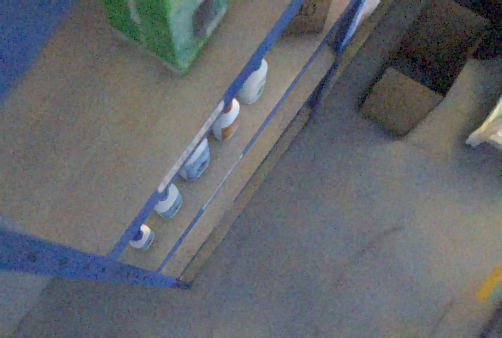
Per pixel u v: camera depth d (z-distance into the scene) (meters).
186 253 1.440
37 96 0.633
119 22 0.579
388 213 1.963
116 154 0.625
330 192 1.980
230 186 1.440
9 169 0.632
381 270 1.957
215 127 0.952
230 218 1.878
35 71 0.635
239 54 0.621
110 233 0.622
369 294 1.956
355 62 1.993
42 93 0.633
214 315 1.988
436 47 1.831
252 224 1.993
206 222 1.440
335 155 1.984
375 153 1.975
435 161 1.960
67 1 0.252
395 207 1.963
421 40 1.843
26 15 0.233
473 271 1.936
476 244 1.940
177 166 0.643
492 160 1.948
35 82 0.634
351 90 1.990
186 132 0.621
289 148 1.995
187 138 0.620
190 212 1.020
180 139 0.621
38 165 0.630
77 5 0.635
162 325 1.999
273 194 1.992
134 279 0.864
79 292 2.023
